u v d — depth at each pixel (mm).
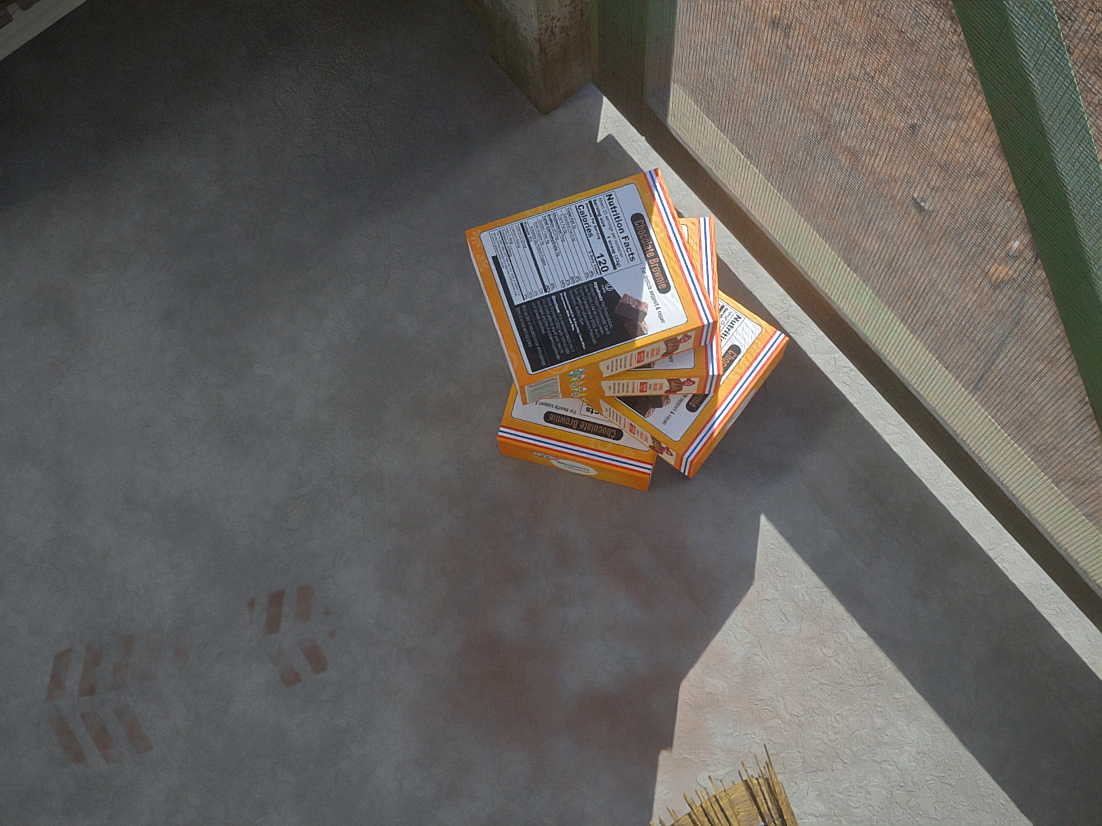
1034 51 889
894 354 1431
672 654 1484
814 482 1526
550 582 1505
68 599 1512
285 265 1599
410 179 1621
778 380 1554
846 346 1487
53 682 1491
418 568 1512
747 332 1444
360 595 1506
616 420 1467
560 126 1633
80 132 1644
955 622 1486
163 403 1562
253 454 1546
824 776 1451
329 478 1538
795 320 1571
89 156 1637
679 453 1415
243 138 1638
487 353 1569
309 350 1574
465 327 1577
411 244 1602
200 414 1558
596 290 1333
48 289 1598
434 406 1555
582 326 1324
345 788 1458
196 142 1638
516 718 1472
